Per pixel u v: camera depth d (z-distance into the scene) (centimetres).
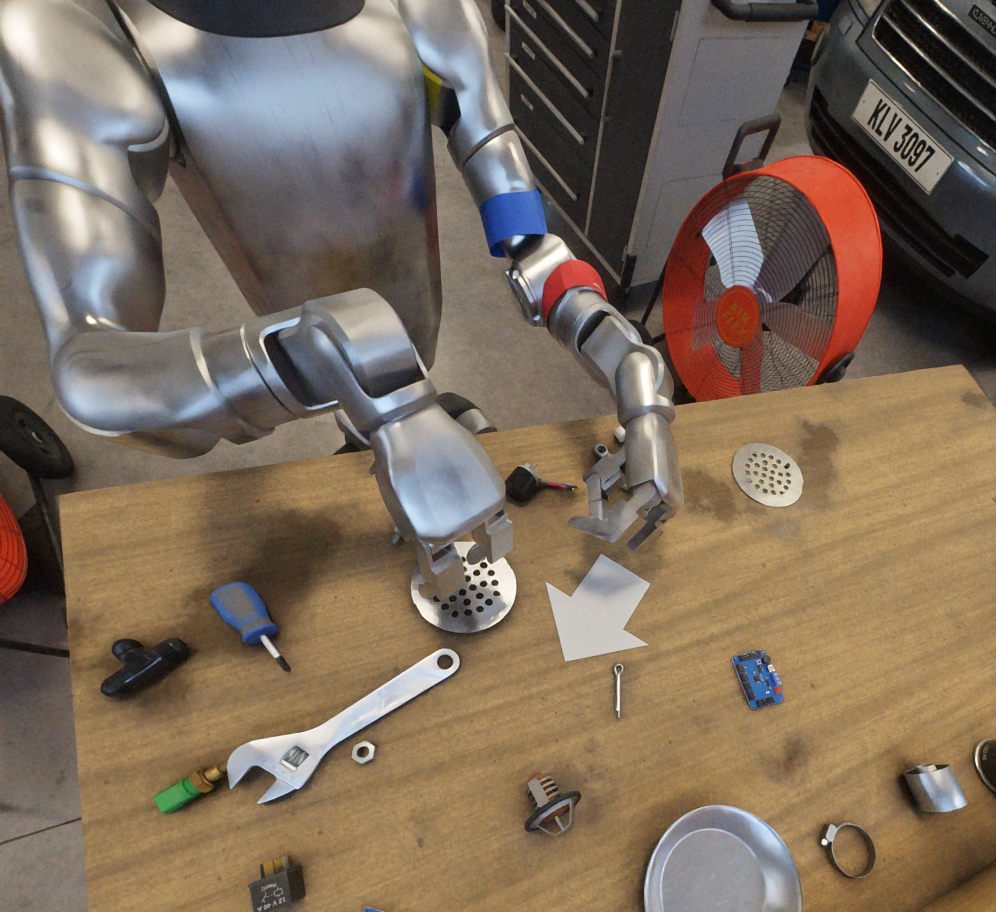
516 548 49.7
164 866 34.6
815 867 44.5
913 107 171.7
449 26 35.9
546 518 51.7
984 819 49.9
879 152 184.7
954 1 156.9
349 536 46.4
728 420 62.8
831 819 46.5
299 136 32.5
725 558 54.8
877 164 190.7
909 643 56.1
